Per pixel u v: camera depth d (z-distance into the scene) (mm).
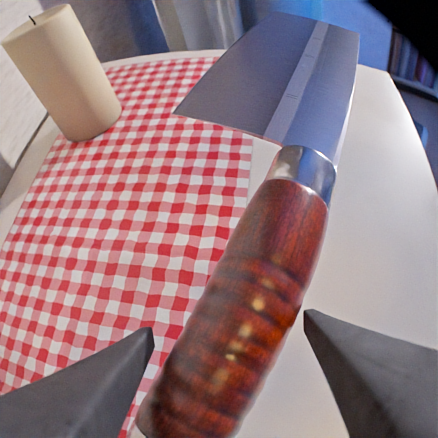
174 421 77
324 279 165
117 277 200
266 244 85
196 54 290
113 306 194
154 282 192
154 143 240
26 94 292
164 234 203
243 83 128
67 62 187
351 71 112
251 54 134
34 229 239
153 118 254
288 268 83
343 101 108
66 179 252
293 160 94
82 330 193
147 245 201
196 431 76
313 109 111
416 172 169
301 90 116
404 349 50
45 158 274
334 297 160
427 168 167
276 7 1241
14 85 270
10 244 240
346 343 63
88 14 339
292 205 87
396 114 193
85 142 265
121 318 189
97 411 58
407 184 168
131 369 82
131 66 309
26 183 269
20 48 162
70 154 264
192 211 205
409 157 175
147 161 233
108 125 258
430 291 139
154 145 239
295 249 84
